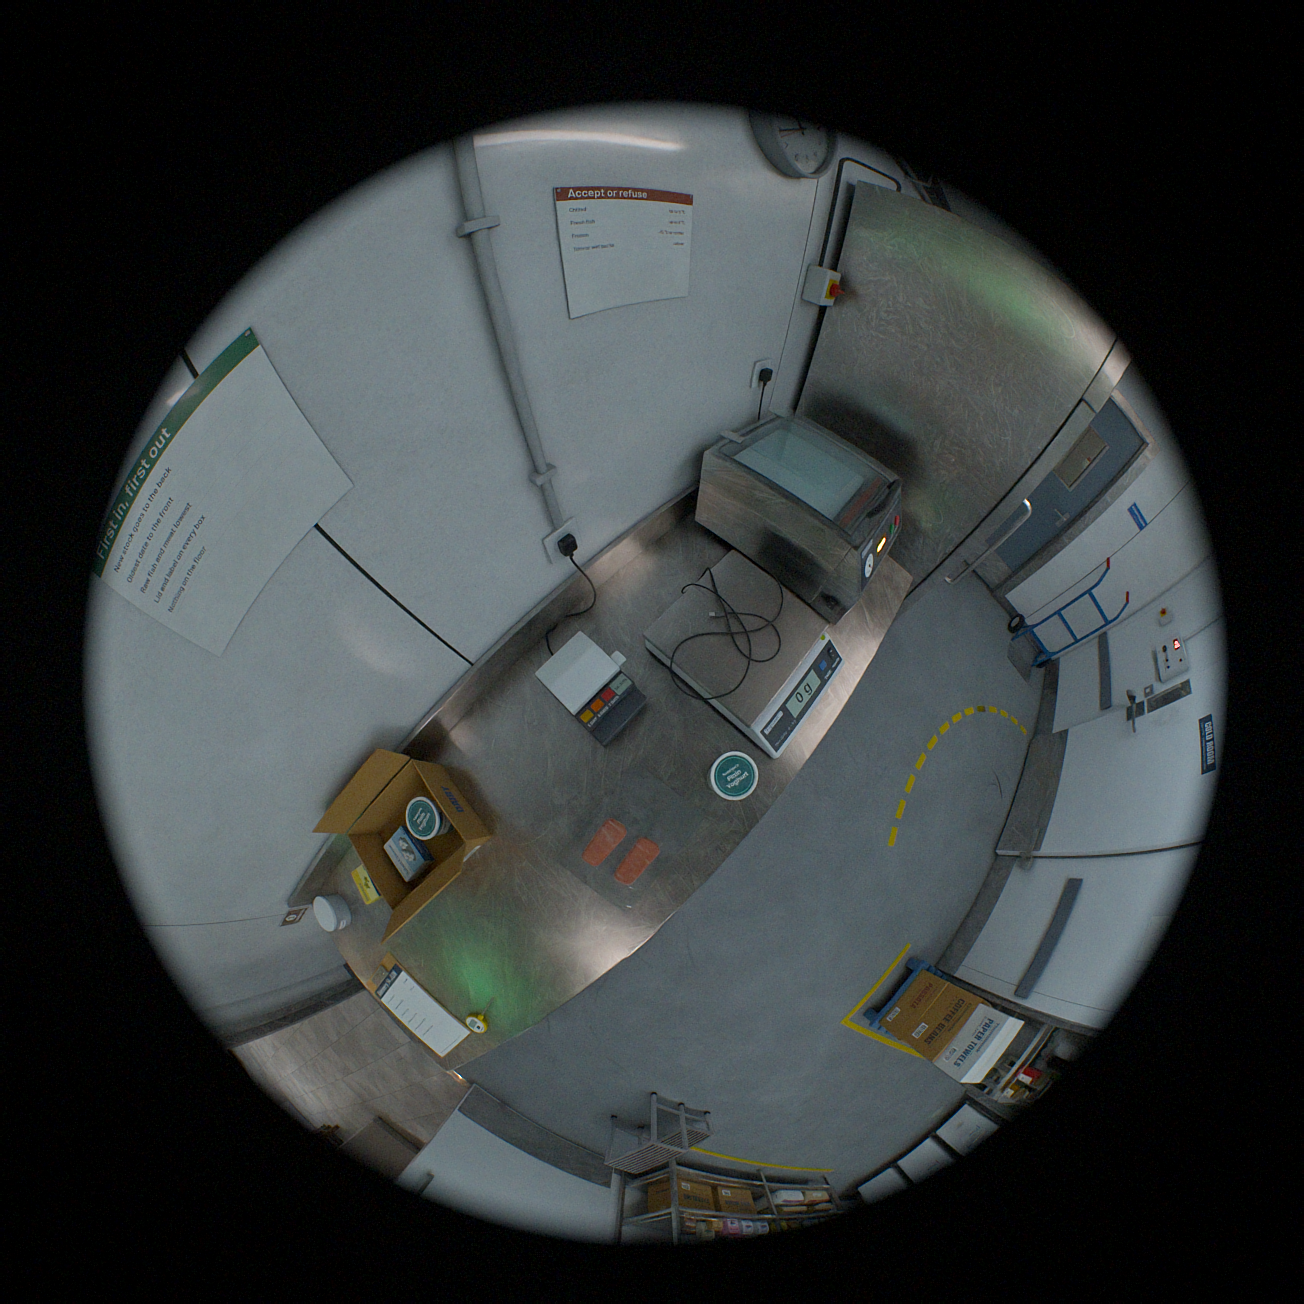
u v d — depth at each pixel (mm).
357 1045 784
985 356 323
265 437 130
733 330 499
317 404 161
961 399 482
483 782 725
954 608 1948
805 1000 1162
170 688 122
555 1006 539
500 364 300
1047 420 299
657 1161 449
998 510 623
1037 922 684
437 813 597
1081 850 650
